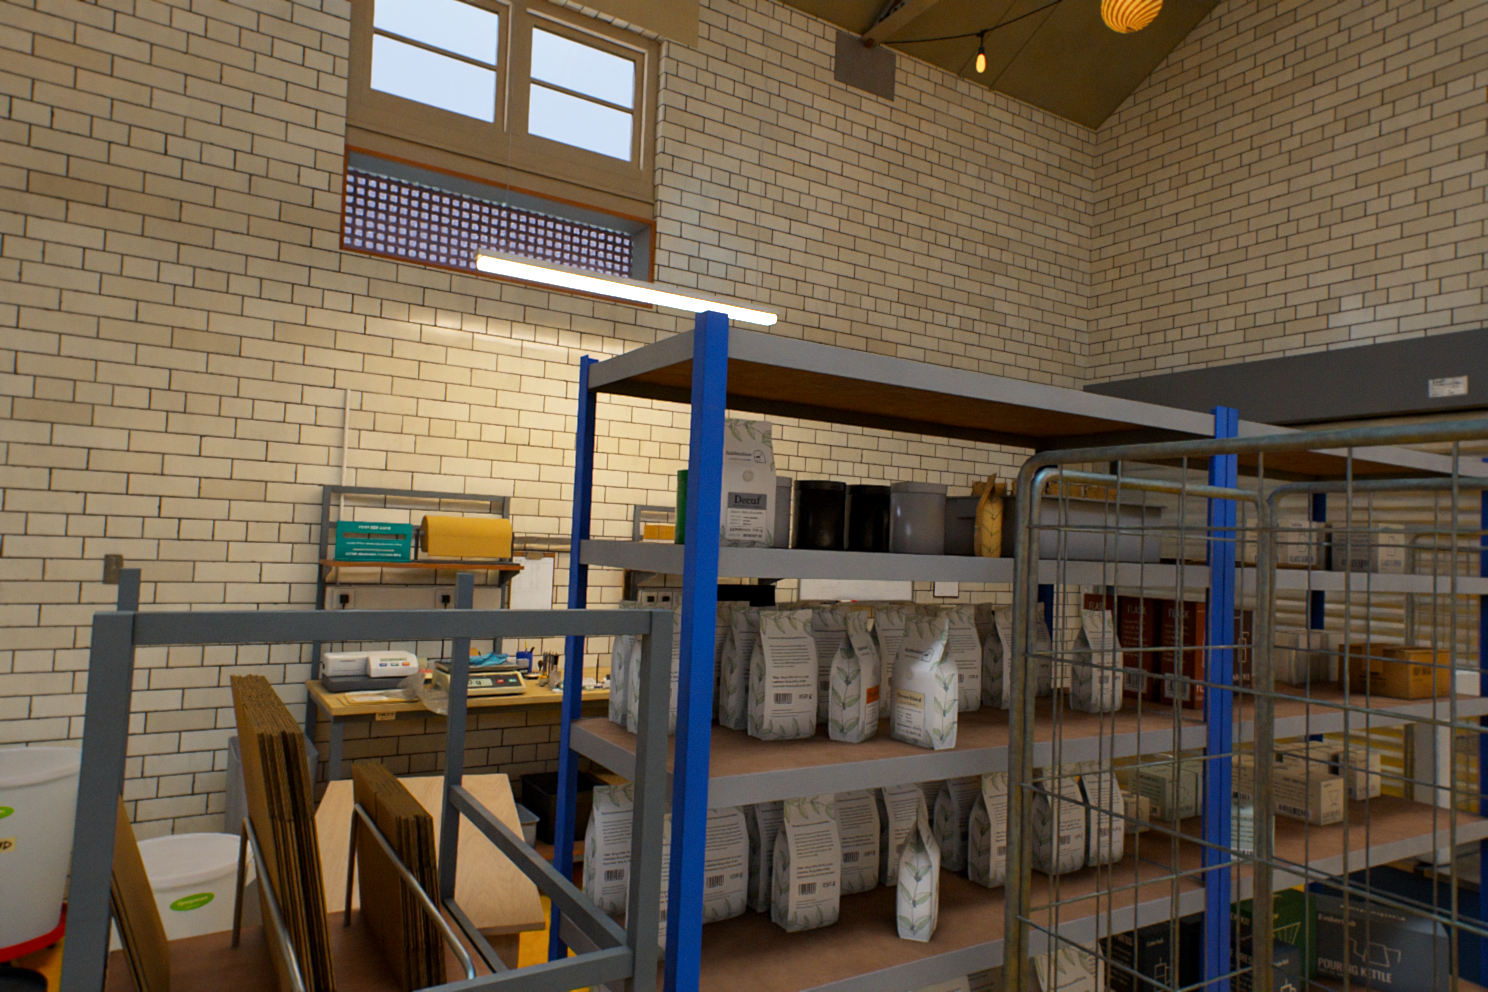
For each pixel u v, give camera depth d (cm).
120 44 387.0
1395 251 533.3
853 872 170.9
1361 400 517.8
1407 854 225.2
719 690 168.0
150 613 88.7
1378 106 546.2
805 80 567.5
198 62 401.0
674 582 516.6
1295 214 580.7
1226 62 625.3
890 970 141.9
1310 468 269.5
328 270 425.8
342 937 168.4
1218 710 186.4
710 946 146.8
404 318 442.8
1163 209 656.7
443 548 424.2
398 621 100.3
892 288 602.3
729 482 148.0
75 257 377.8
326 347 424.9
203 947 163.1
